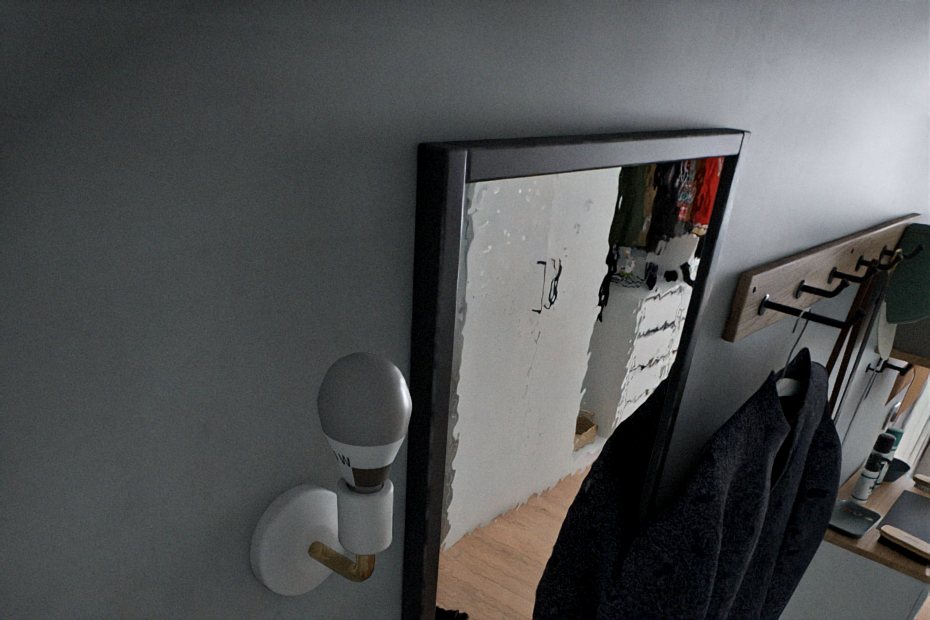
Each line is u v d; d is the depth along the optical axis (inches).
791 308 42.38
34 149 13.55
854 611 88.02
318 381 21.17
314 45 16.72
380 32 17.82
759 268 41.85
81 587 18.28
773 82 34.03
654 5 25.15
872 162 49.58
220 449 19.63
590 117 25.19
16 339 14.72
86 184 14.45
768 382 41.97
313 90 17.17
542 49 22.11
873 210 54.48
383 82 18.49
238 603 22.63
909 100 49.82
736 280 40.81
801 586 90.86
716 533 41.41
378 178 19.66
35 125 13.40
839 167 45.27
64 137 13.83
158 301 16.59
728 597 50.23
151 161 15.18
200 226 16.56
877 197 53.84
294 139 17.35
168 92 14.85
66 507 17.07
